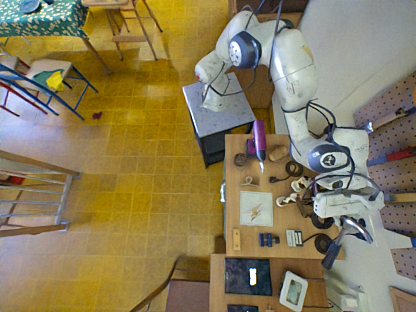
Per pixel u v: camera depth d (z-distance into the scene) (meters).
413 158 0.554
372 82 0.719
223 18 2.594
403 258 0.583
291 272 0.873
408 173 0.568
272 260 0.956
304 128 0.597
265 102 2.000
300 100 0.488
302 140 0.593
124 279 1.624
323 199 0.545
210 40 2.473
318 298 0.894
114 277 1.634
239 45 0.499
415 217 0.548
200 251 1.660
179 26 2.593
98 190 1.897
